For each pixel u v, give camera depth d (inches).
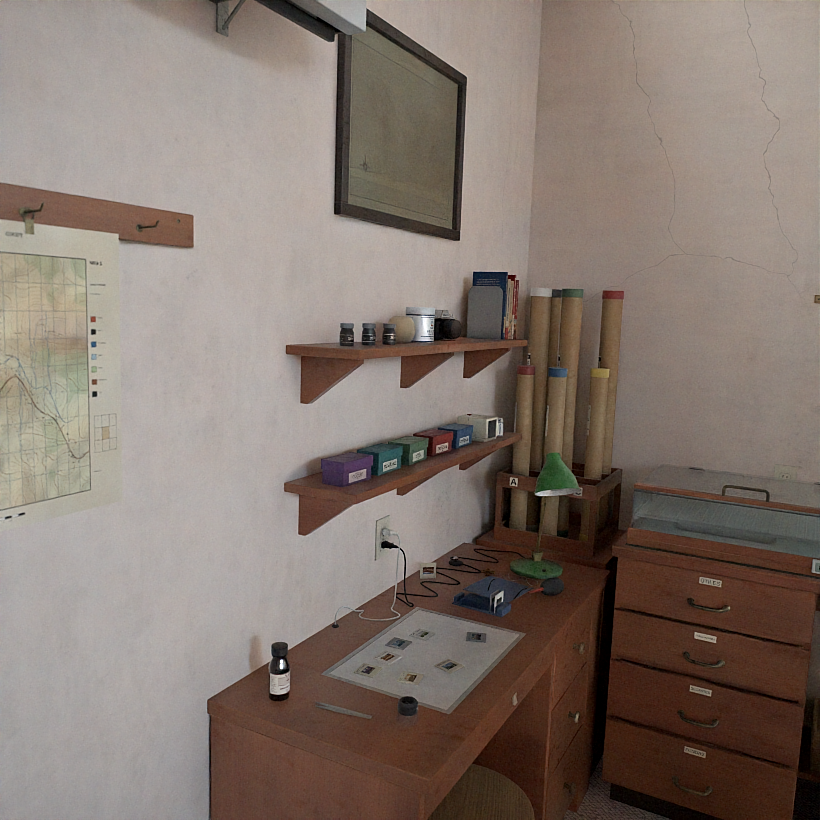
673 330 110.47
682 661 91.15
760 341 105.15
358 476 70.10
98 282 48.04
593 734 103.75
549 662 79.61
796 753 86.09
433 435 84.02
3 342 42.84
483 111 99.90
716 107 104.86
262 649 68.81
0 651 45.98
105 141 49.15
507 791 72.29
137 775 56.78
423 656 72.02
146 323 53.52
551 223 117.46
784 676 85.89
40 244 44.28
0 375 42.86
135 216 50.75
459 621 80.37
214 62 56.91
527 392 106.57
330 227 71.99
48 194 45.01
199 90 55.86
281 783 59.78
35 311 44.39
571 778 92.64
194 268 57.08
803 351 102.76
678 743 92.36
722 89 104.28
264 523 67.36
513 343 95.62
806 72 99.38
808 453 103.70
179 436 57.33
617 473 111.36
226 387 61.39
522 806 70.16
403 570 91.96
